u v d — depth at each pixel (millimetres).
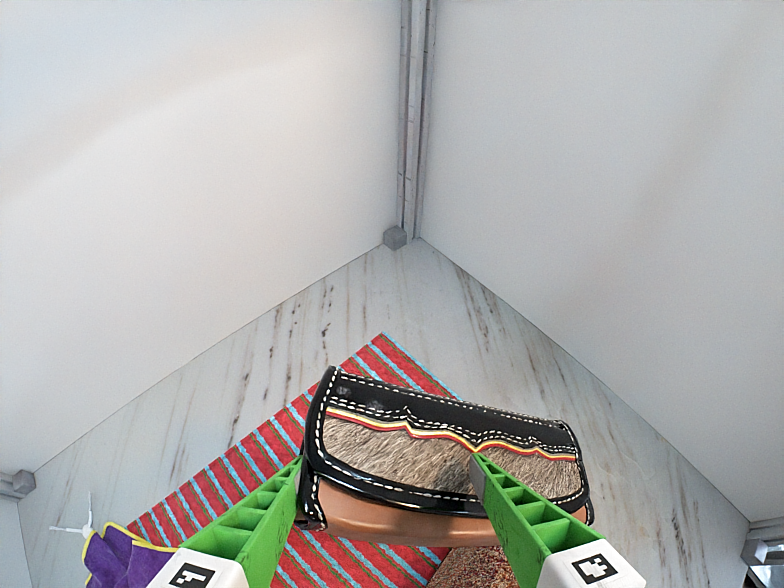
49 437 346
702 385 350
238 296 547
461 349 580
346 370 546
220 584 52
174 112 295
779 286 209
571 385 531
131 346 427
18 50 117
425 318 621
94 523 314
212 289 496
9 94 133
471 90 442
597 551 61
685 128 240
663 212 314
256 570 70
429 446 162
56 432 357
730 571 247
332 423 151
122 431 437
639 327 418
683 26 175
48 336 296
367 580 335
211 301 508
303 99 405
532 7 290
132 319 406
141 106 260
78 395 376
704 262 292
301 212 537
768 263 214
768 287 222
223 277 500
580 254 452
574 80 316
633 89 265
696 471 393
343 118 472
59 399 345
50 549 251
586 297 481
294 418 488
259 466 434
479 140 489
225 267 491
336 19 347
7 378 251
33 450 321
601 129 327
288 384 529
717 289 288
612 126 313
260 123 387
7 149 158
